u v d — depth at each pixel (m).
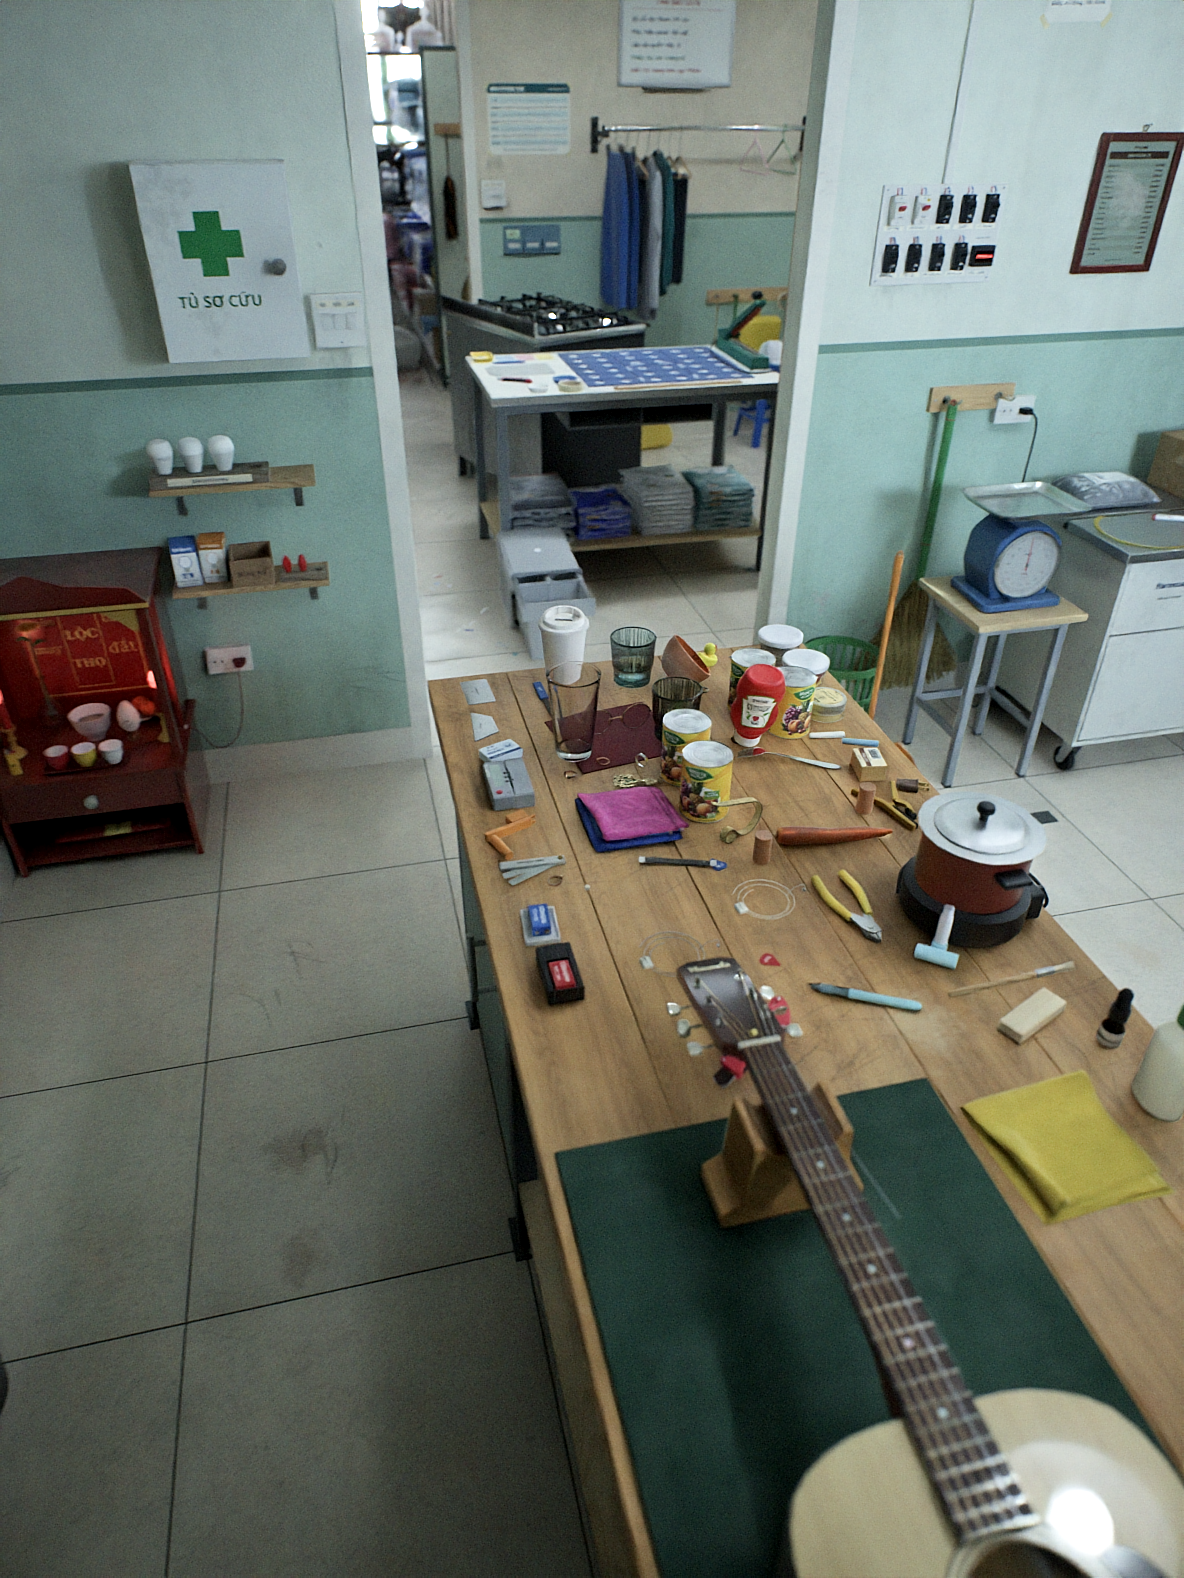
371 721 3.224
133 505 2.715
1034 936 1.385
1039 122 2.726
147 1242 1.948
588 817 1.585
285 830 3.014
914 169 2.717
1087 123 2.756
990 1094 1.169
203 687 3.034
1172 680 3.111
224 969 2.544
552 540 4.150
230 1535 1.558
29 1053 2.323
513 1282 1.887
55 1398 1.718
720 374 4.246
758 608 3.427
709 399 4.146
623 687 1.945
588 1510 1.411
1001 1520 0.716
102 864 2.880
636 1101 1.158
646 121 5.411
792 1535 0.713
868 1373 0.912
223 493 2.752
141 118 2.282
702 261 5.850
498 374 4.234
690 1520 0.819
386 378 2.688
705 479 4.544
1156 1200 1.059
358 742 3.250
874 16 2.506
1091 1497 0.733
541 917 1.379
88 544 2.742
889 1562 0.701
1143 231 2.945
